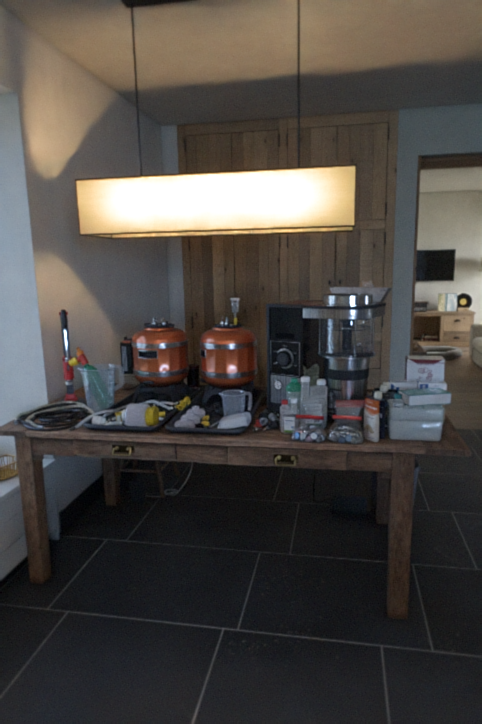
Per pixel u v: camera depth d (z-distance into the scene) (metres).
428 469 3.741
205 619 2.201
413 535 2.843
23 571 2.577
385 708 1.744
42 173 2.719
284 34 2.725
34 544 2.434
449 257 9.090
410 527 2.088
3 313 2.745
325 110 4.093
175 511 3.176
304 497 3.332
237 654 1.999
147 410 2.242
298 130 2.292
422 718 1.703
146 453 2.233
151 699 1.799
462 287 9.229
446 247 9.146
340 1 2.393
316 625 2.151
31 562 2.457
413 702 1.766
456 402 5.497
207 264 4.618
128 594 2.379
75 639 2.097
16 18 2.483
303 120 4.240
